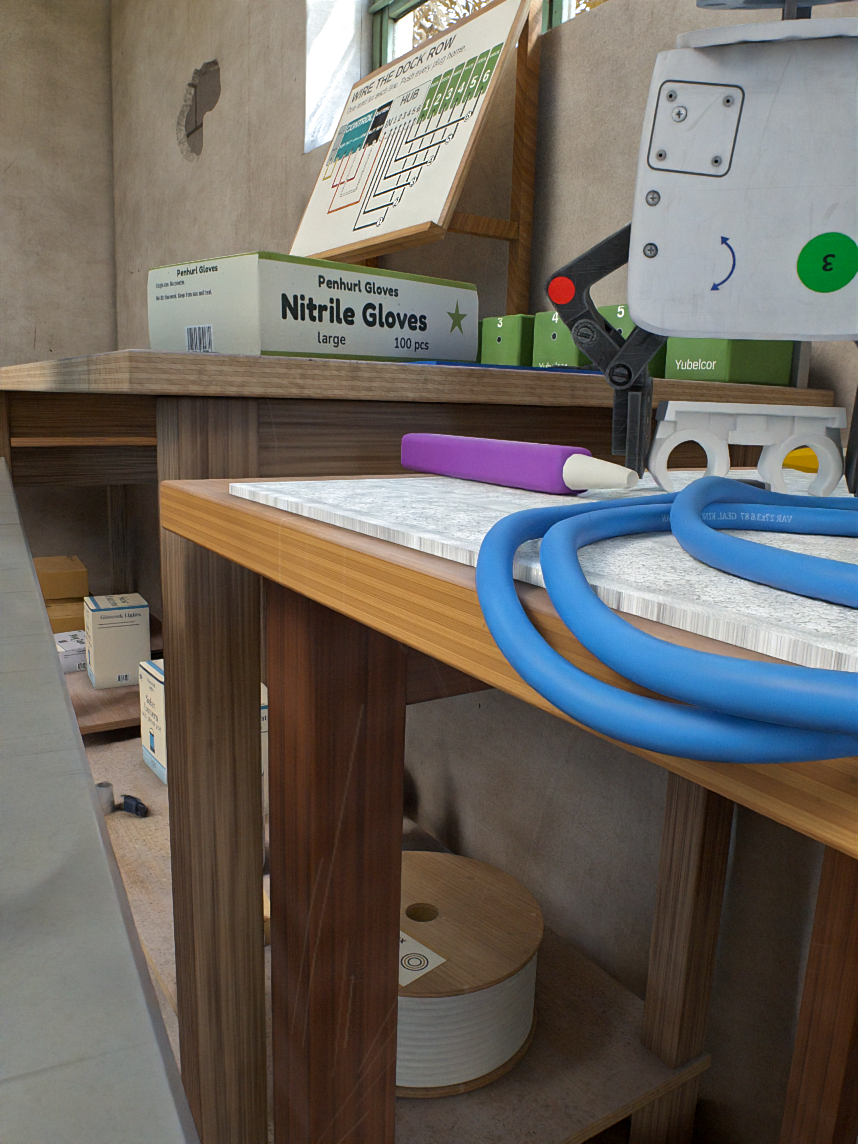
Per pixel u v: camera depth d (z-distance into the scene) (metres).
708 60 0.279
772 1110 0.856
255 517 0.294
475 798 1.262
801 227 0.292
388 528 0.239
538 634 0.158
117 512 2.730
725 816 0.825
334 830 0.374
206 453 0.486
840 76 0.268
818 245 0.293
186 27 2.049
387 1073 0.417
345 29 1.559
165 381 0.431
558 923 1.124
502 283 1.116
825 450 0.350
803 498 0.280
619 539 0.228
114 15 2.572
